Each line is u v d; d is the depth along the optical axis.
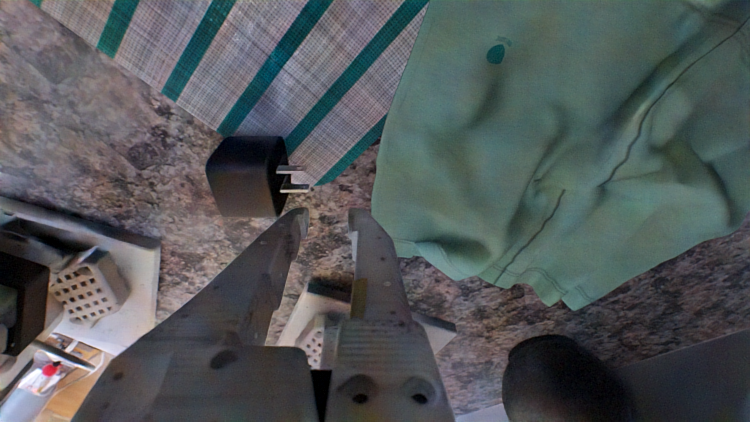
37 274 0.181
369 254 0.098
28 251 0.189
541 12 0.150
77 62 0.172
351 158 0.206
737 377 0.311
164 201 0.226
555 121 0.181
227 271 0.091
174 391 0.051
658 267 0.272
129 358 0.063
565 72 0.174
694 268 0.273
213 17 0.158
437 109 0.182
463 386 0.398
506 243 0.203
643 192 0.201
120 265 0.246
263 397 0.051
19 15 0.159
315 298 0.272
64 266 0.227
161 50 0.167
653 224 0.230
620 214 0.225
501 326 0.322
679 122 0.176
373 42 0.166
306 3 0.155
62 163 0.208
